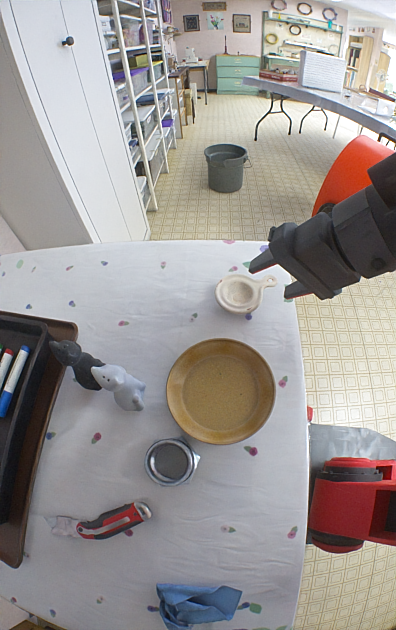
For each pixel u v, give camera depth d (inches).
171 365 14.44
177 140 95.13
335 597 20.69
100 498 10.81
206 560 8.95
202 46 118.99
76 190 27.09
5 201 25.78
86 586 7.94
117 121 34.96
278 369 13.84
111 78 28.75
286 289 13.96
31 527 9.62
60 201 26.72
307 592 22.46
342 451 29.19
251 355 13.68
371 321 45.99
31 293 18.14
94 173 30.95
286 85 57.58
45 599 7.00
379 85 130.34
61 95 19.21
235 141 91.33
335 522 12.13
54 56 15.18
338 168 33.61
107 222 37.31
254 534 9.51
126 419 13.00
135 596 7.80
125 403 11.98
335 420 37.39
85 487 11.10
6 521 9.13
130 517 9.71
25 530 9.23
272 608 6.98
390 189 5.58
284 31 97.88
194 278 17.47
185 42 116.26
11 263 20.40
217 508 10.40
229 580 8.24
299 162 80.20
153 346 15.12
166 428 12.66
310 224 9.56
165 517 10.28
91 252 19.74
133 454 12.03
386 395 38.12
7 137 18.00
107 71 26.89
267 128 100.37
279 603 7.11
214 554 9.11
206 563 8.86
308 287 11.32
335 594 21.06
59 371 14.31
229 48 118.92
